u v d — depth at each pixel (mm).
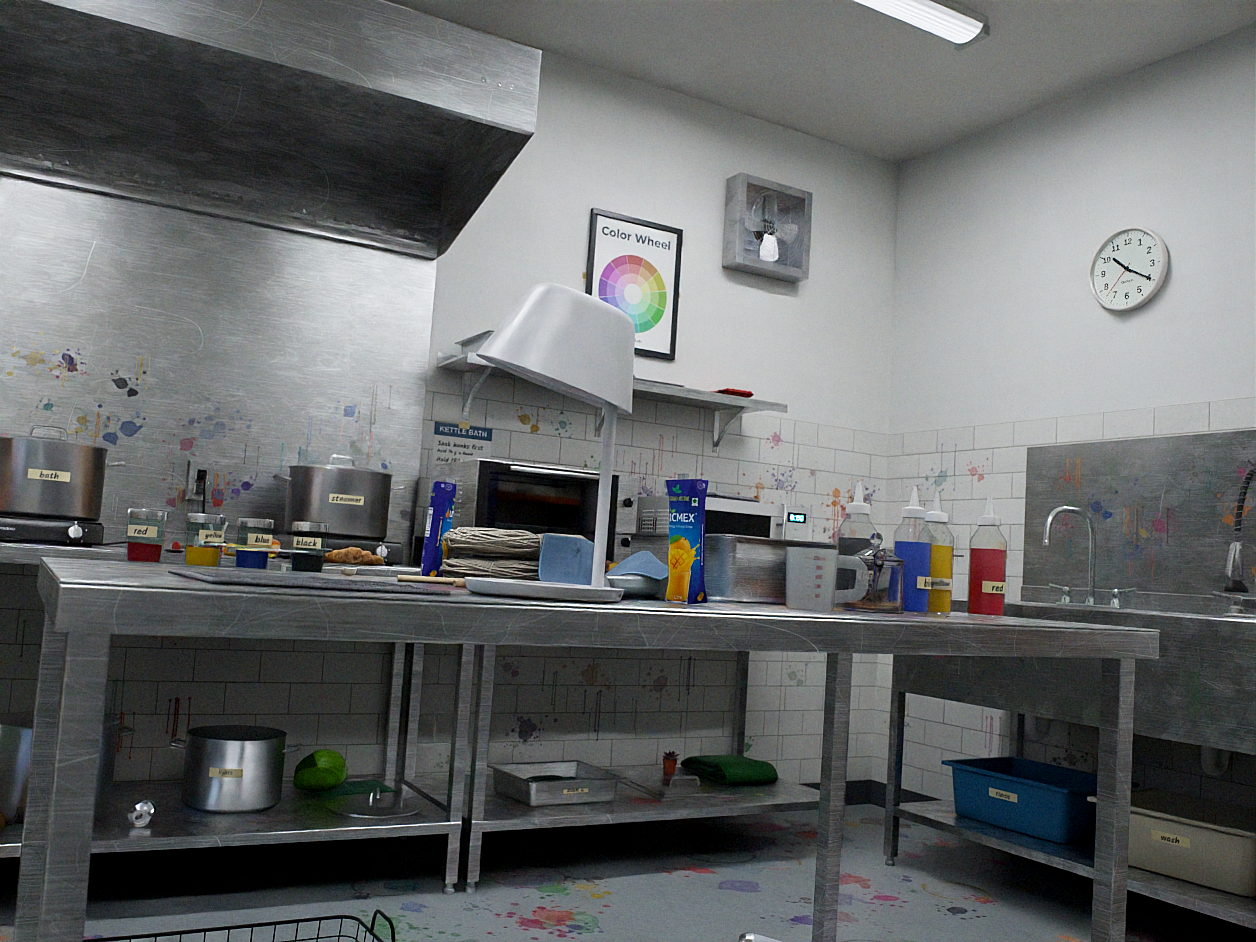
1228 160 3519
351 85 2865
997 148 4405
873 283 4800
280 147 3502
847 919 3026
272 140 3490
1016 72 3955
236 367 3438
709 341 4351
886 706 4630
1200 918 3212
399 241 3687
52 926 927
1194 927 3118
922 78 4060
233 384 3431
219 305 3420
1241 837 2743
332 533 3110
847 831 4107
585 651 4008
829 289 4673
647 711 4127
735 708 4271
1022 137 4296
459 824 3040
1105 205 3924
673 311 4251
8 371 3119
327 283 3594
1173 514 3562
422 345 3748
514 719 3857
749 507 3776
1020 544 4103
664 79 4222
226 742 2947
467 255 3855
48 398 3168
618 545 3500
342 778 3311
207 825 2806
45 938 924
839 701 2202
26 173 3132
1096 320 3912
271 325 3498
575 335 1227
